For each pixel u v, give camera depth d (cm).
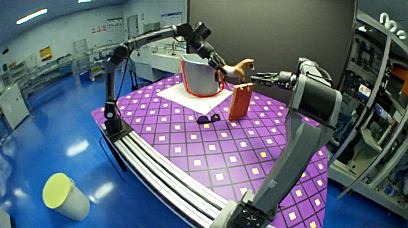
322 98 15.6
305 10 57.0
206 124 78.5
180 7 361.3
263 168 54.9
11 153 94.6
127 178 121.7
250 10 82.4
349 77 75.7
